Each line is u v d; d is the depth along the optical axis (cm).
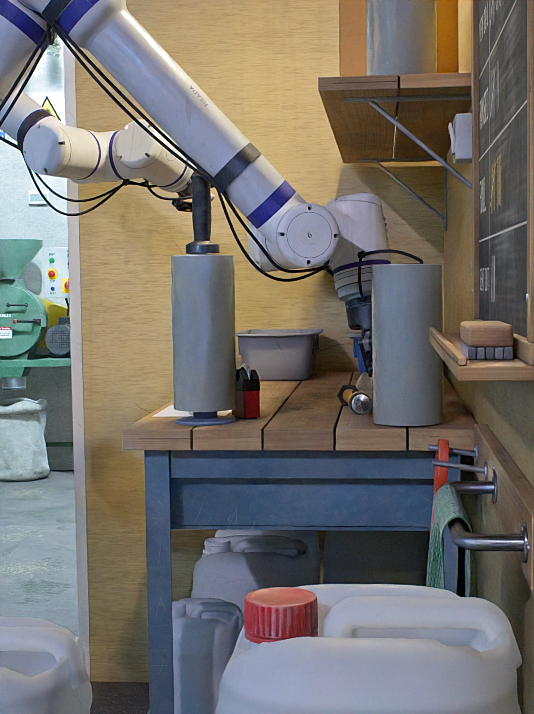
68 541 469.8
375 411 181.8
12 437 609.2
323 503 185.2
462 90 176.9
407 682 73.3
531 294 102.2
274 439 178.3
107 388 298.1
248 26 288.2
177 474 184.0
